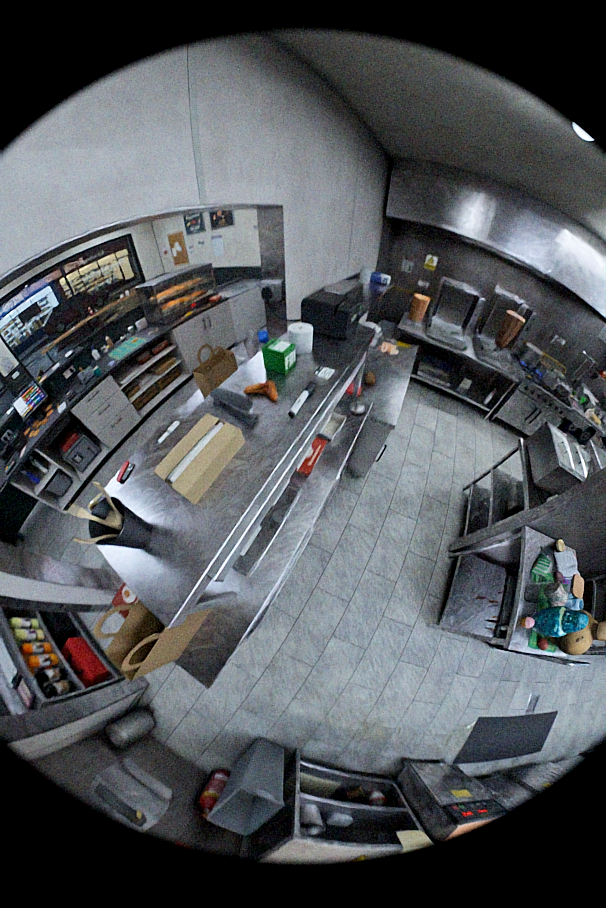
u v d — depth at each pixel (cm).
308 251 79.0
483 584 122.3
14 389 199.1
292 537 74.8
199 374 109.4
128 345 198.3
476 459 215.2
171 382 271.8
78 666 62.0
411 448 223.8
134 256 308.2
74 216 12.6
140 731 48.1
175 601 28.3
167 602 28.0
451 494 191.3
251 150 27.0
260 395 56.5
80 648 74.8
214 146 20.3
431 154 55.5
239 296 288.7
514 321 155.2
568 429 203.4
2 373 164.5
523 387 185.9
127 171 13.3
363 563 158.5
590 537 57.1
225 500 39.8
